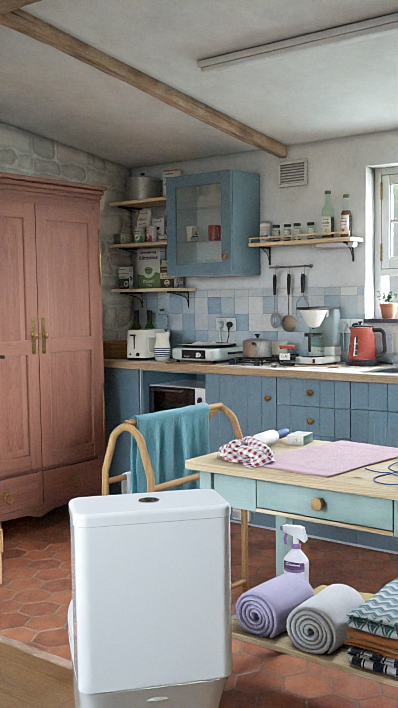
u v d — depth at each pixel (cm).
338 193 471.3
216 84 397.3
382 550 411.9
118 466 514.6
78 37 352.6
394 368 431.7
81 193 469.6
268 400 437.9
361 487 221.0
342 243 463.3
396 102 405.5
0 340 425.4
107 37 350.6
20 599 353.1
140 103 432.1
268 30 333.2
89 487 482.5
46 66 388.6
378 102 407.2
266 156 499.9
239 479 251.7
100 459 489.3
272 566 391.4
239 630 258.2
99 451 485.6
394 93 393.6
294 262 492.5
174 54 364.1
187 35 343.2
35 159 502.0
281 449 274.7
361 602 253.4
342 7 309.0
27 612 338.3
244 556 313.9
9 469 432.8
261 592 253.4
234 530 452.7
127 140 501.2
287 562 286.2
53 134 498.9
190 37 345.0
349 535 423.2
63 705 260.4
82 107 444.8
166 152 522.0
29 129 491.9
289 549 295.9
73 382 467.3
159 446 287.1
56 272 454.4
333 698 262.3
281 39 341.0
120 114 452.4
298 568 284.0
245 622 256.8
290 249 493.7
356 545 420.8
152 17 328.3
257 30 333.9
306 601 246.9
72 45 351.8
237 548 420.2
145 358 505.5
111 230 556.4
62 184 454.4
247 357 464.2
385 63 358.6
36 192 443.3
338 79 380.6
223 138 484.1
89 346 476.2
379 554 407.0
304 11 314.3
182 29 337.7
